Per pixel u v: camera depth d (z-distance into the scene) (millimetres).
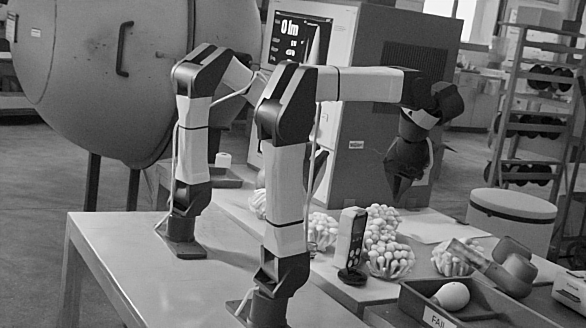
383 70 1218
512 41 11008
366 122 2071
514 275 1547
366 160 2107
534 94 8840
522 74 4350
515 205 2822
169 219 1602
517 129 4451
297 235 1209
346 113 2026
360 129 2067
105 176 5025
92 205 3632
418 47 2100
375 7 1985
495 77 10219
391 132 2129
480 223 2884
